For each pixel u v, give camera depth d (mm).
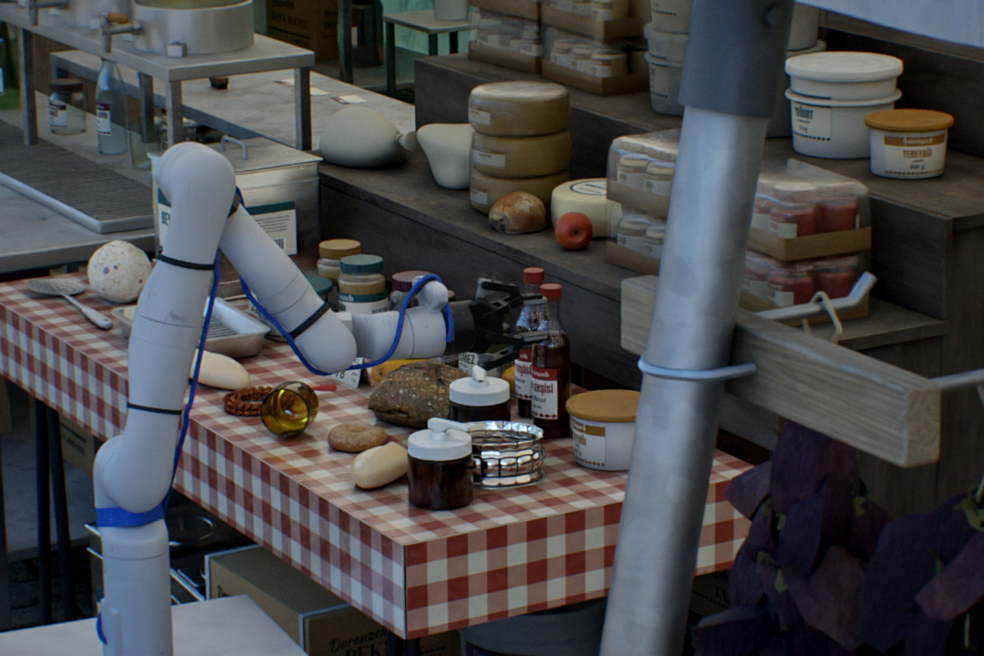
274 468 4248
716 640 1617
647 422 1454
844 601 1560
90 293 5250
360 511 4050
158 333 3869
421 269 5108
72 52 7051
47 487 5351
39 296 5233
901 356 4316
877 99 4667
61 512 5282
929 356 4343
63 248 5442
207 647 4087
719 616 1628
